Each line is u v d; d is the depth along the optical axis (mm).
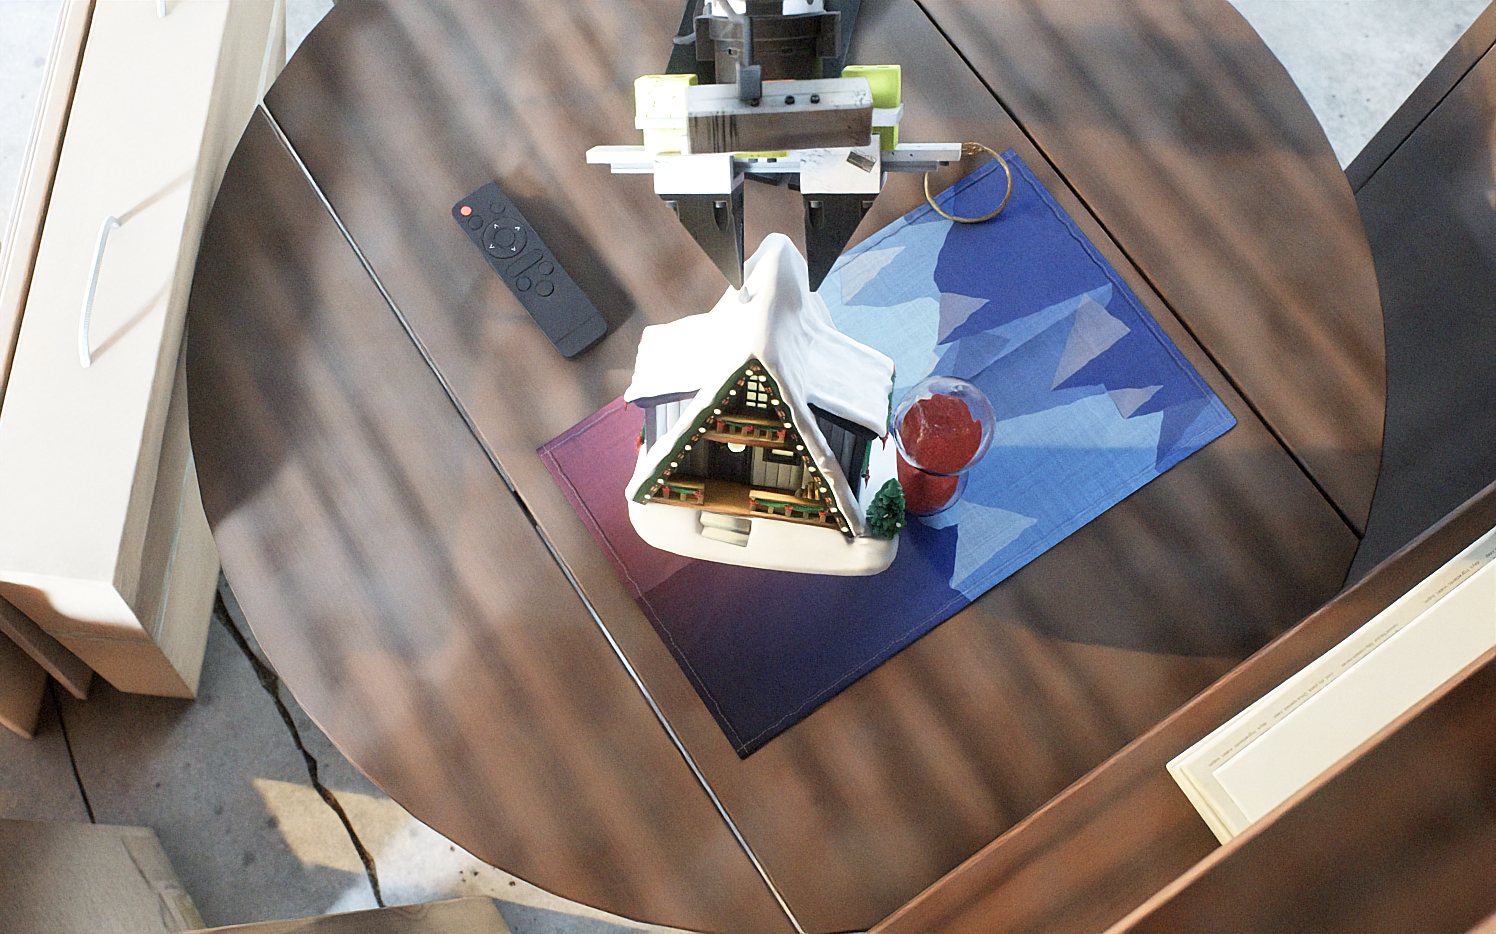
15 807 1627
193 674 1560
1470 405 1240
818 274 786
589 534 966
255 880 1600
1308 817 578
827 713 929
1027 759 919
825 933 891
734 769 920
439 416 992
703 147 683
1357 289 1009
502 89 1063
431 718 936
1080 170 1036
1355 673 871
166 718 1653
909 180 1036
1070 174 1035
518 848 911
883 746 923
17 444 882
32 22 1919
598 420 987
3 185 1851
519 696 937
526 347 1005
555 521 969
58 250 919
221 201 1043
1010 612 946
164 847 1612
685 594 952
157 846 1597
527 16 1081
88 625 1076
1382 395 985
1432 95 1071
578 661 942
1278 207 1027
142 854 1542
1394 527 1460
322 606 958
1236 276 1012
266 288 1023
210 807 1623
